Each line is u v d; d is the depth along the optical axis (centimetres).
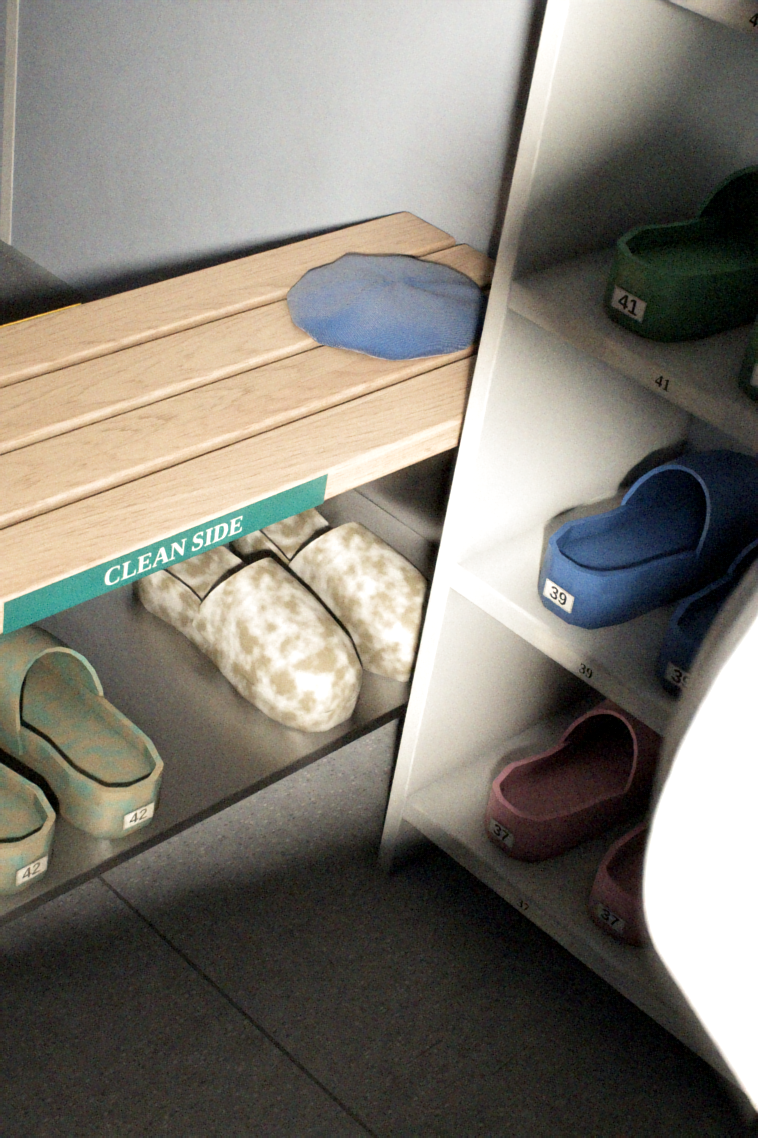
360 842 176.6
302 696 165.5
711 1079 159.0
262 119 198.2
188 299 163.9
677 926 20.8
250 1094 151.0
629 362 132.1
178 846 172.8
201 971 160.8
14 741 156.1
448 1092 154.0
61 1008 155.4
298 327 162.6
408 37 179.4
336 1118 150.3
